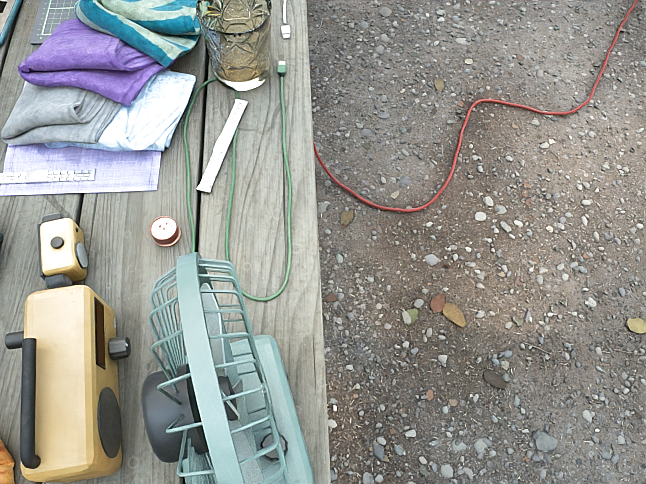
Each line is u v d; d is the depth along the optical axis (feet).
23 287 1.864
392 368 4.421
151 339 1.804
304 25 2.435
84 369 1.475
